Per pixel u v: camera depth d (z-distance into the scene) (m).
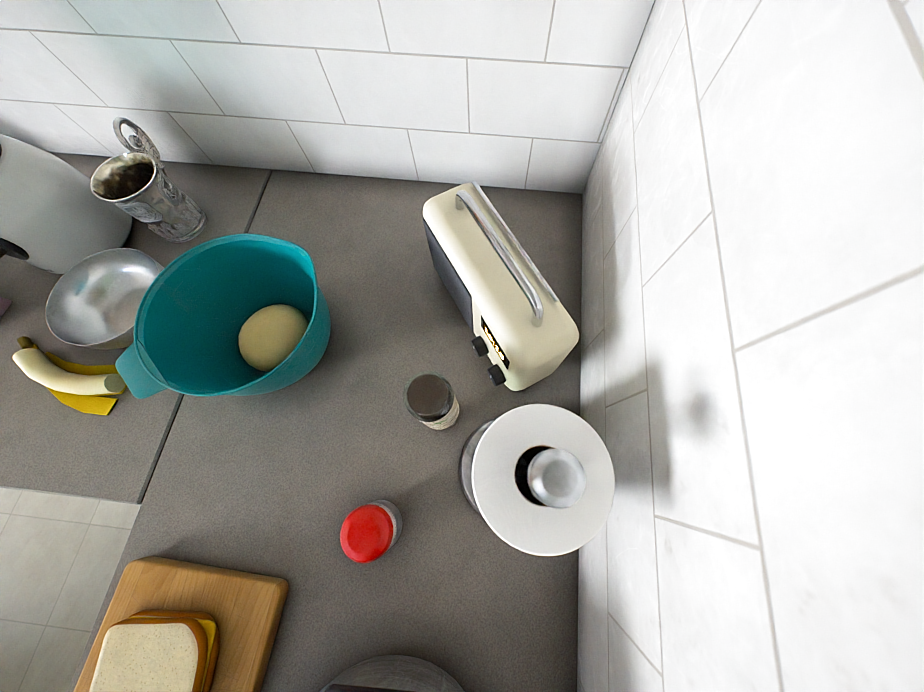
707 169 0.225
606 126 0.476
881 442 0.111
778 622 0.142
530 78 0.428
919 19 0.113
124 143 0.487
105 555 1.225
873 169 0.122
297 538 0.425
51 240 0.487
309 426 0.470
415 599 0.403
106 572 1.207
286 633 0.393
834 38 0.143
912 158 0.111
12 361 0.504
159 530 0.429
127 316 0.518
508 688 0.376
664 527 0.234
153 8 0.400
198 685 0.342
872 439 0.114
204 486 0.446
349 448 0.460
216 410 0.478
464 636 0.391
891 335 0.112
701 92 0.242
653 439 0.261
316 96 0.480
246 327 0.457
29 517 1.267
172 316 0.418
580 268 0.548
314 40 0.413
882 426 0.112
